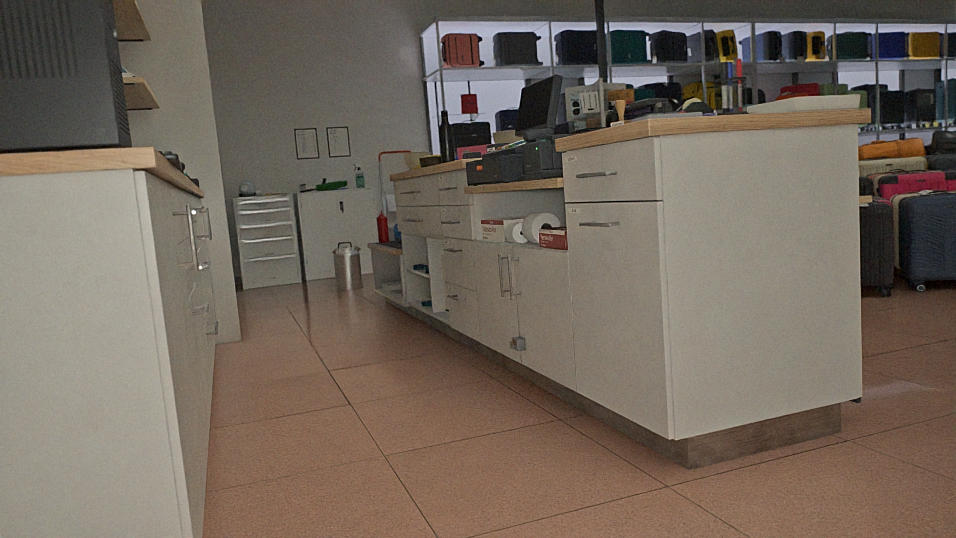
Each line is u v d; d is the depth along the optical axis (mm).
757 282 1844
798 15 9501
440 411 2507
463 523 1648
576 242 2142
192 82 3941
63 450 1182
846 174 1918
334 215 7159
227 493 1933
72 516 1195
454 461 2031
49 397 1168
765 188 1828
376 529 1653
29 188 1134
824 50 8815
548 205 3160
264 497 1886
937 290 3987
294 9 7278
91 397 1190
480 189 2827
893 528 1472
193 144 3969
